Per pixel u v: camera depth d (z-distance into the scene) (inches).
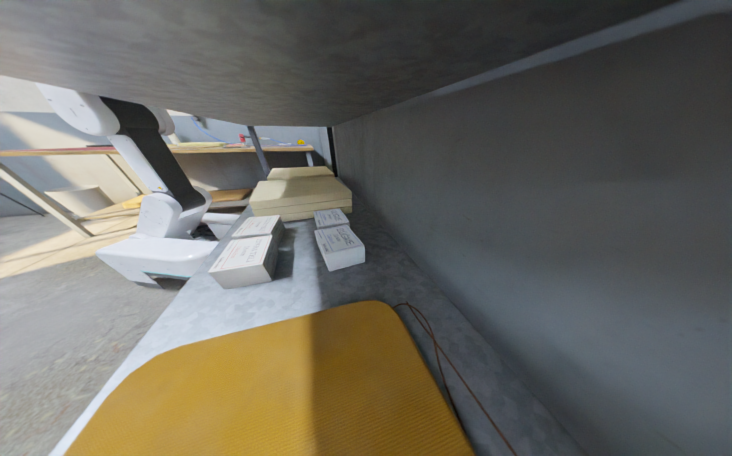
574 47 5.72
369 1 3.64
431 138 12.99
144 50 5.68
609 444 7.04
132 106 24.95
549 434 7.51
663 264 5.03
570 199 6.59
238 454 6.51
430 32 4.72
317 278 15.84
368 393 8.04
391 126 18.29
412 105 14.27
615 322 6.17
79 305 36.26
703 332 4.69
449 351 10.43
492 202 9.54
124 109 24.11
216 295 14.14
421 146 14.30
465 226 11.71
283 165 95.35
